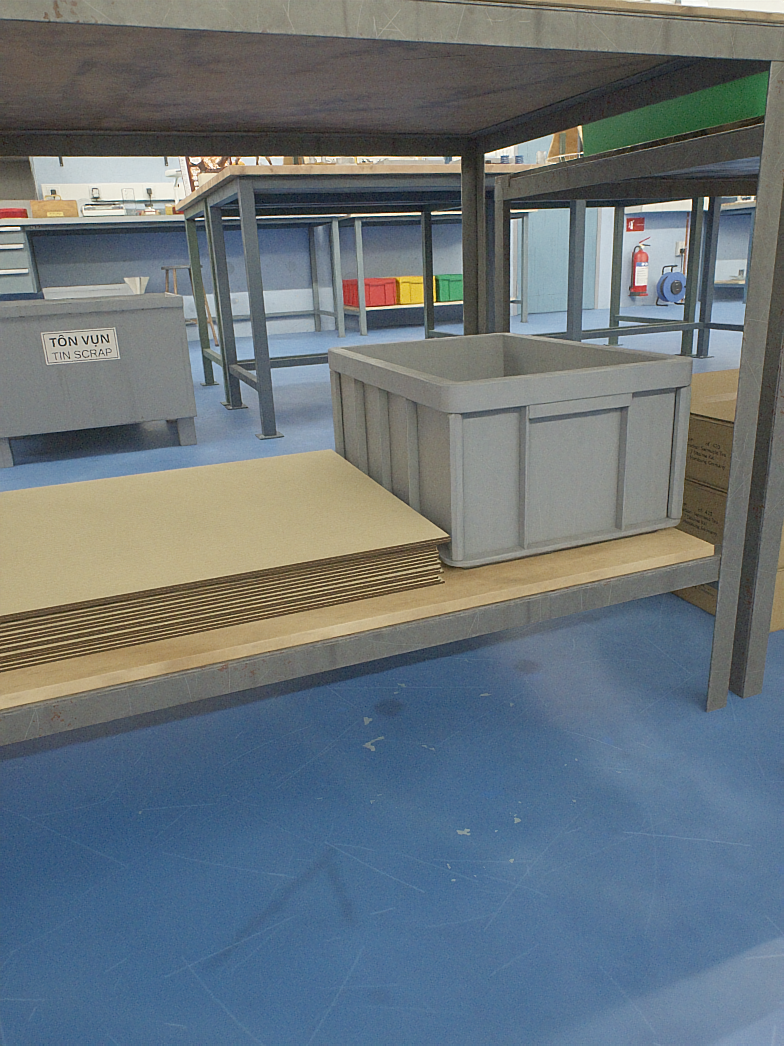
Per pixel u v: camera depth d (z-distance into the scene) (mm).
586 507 841
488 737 883
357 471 1006
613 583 803
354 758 857
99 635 667
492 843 724
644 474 857
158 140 1093
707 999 565
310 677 1029
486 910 650
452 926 636
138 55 691
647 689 964
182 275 5734
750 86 925
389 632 720
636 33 638
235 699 985
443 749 866
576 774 814
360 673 1033
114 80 777
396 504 863
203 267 5771
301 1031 555
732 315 5873
